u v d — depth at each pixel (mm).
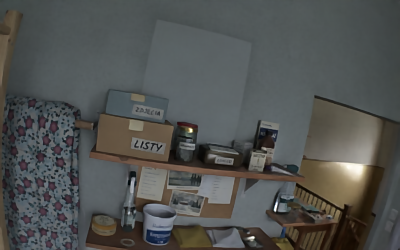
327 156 4365
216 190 1136
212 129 1110
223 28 1073
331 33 1216
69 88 948
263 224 1233
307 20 1171
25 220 783
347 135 4449
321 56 1211
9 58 544
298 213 3234
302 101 1206
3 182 764
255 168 956
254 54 1120
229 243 996
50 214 829
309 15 1171
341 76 1258
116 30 969
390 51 1364
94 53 958
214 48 1074
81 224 1014
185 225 1130
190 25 1038
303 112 1214
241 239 1070
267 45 1130
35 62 897
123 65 993
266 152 958
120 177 1037
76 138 916
